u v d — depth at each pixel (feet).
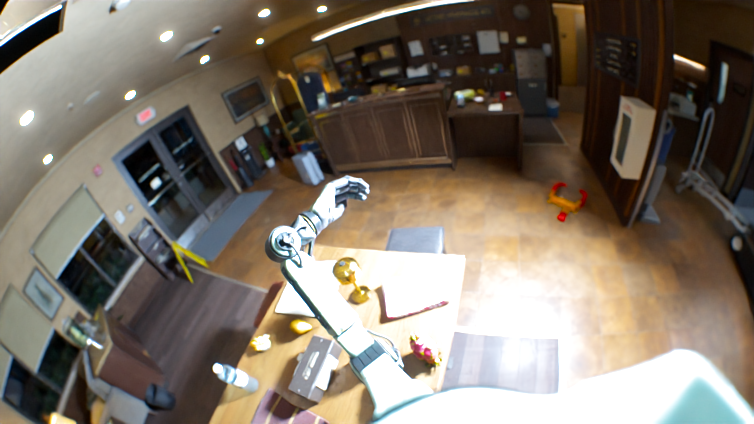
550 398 0.282
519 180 8.839
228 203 14.616
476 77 12.209
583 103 13.633
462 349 5.033
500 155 10.296
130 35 2.452
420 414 0.276
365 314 2.941
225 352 6.189
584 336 4.255
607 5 3.650
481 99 8.806
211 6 4.050
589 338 4.171
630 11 2.770
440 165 10.673
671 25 1.762
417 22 11.792
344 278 2.672
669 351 2.925
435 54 12.993
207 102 11.885
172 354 6.348
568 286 5.287
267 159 16.784
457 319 5.618
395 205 9.540
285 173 15.205
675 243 4.626
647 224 5.549
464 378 4.530
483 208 8.210
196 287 8.950
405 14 11.583
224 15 5.251
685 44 4.177
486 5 9.863
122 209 7.727
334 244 8.748
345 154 11.522
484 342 5.007
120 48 2.555
